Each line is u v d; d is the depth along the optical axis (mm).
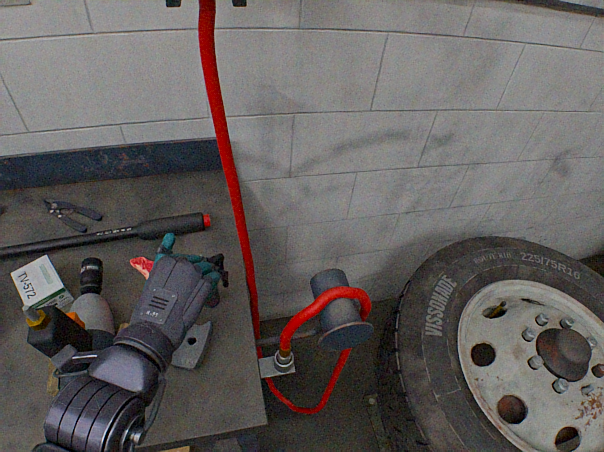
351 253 1352
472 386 673
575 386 651
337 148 970
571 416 619
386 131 966
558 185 1371
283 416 1296
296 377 1406
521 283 870
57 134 738
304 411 1010
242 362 545
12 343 516
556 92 1002
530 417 639
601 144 1244
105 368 321
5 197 731
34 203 728
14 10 551
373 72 826
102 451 268
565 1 772
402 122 956
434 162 1100
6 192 742
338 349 495
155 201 769
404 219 1277
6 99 653
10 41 583
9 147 726
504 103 988
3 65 608
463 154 1105
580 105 1066
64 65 642
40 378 486
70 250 654
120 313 578
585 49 907
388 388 723
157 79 714
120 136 784
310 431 1267
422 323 745
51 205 717
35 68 629
